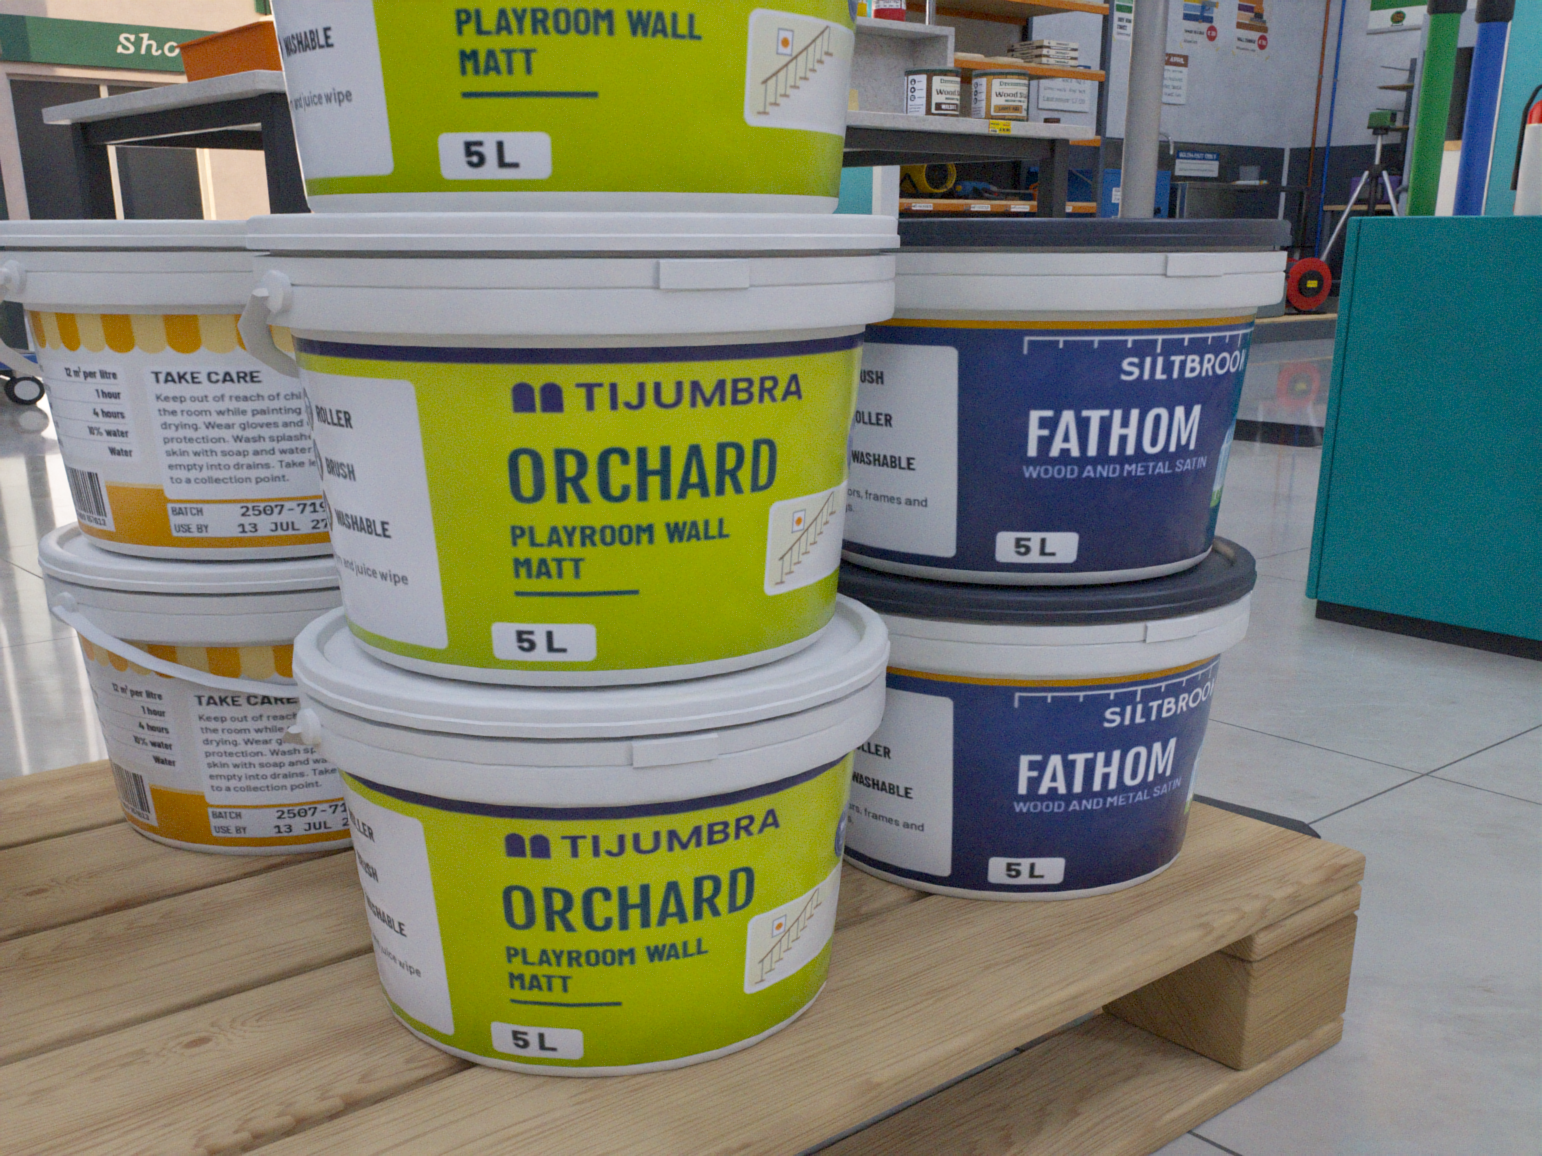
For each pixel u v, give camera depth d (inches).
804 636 23.54
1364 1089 32.39
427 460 20.88
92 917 30.03
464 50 19.04
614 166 19.62
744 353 20.72
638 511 20.92
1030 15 315.11
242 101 81.08
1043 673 27.84
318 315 20.40
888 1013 25.99
